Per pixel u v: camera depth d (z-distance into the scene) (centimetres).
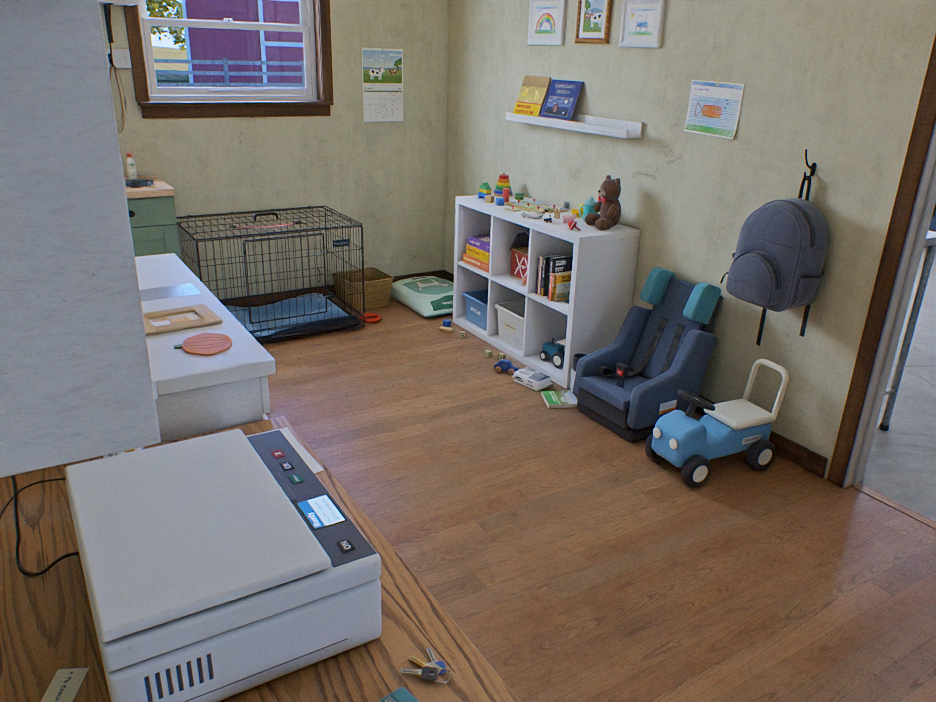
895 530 269.0
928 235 306.9
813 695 197.5
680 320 336.7
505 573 240.0
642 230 364.3
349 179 479.4
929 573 246.7
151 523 103.7
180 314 191.7
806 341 297.8
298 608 97.6
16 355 64.3
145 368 70.5
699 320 323.5
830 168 276.7
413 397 360.0
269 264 470.5
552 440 324.0
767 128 296.2
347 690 98.8
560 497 282.4
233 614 92.0
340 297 495.3
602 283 363.1
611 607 226.7
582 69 380.7
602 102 372.5
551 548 252.9
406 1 460.1
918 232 258.5
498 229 409.5
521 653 208.1
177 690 91.4
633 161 361.5
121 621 86.0
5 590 114.6
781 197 296.2
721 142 316.0
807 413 303.2
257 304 474.2
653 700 194.3
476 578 237.3
